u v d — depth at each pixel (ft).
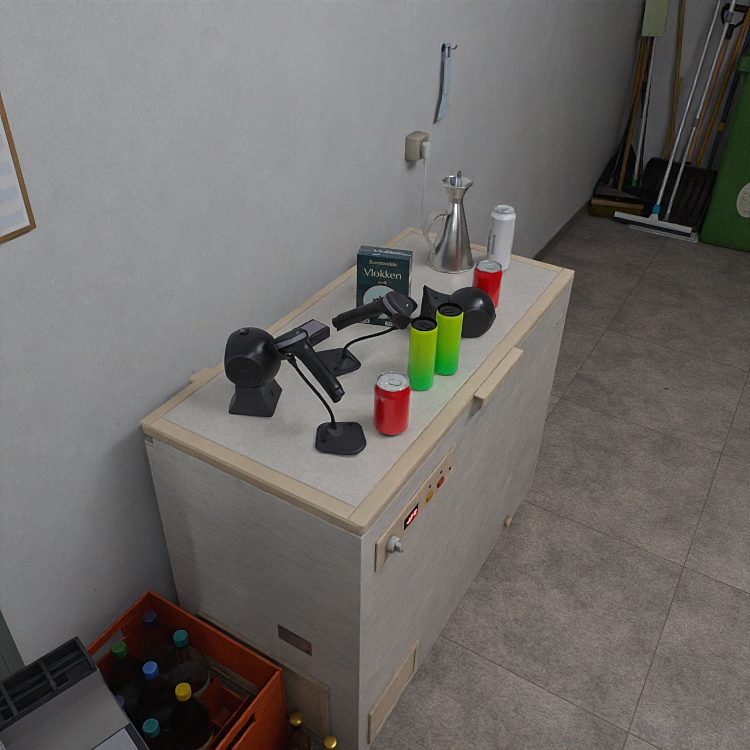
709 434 9.233
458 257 6.590
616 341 10.930
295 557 4.701
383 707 5.764
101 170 4.289
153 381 5.261
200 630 5.665
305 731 5.930
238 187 5.385
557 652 6.696
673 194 13.751
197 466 4.776
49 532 4.854
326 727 5.598
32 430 4.461
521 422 6.818
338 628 4.858
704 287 12.327
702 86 13.899
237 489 4.661
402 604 5.364
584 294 12.056
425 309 5.779
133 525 5.585
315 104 5.870
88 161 4.191
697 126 13.266
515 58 9.112
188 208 5.008
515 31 8.845
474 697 6.328
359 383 5.270
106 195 4.377
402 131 7.234
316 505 4.300
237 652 5.512
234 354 4.682
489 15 8.089
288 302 6.450
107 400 4.926
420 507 4.932
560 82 10.882
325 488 4.410
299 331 4.618
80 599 5.332
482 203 9.718
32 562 4.808
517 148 10.199
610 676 6.513
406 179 7.632
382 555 4.576
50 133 3.928
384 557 4.622
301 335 4.614
